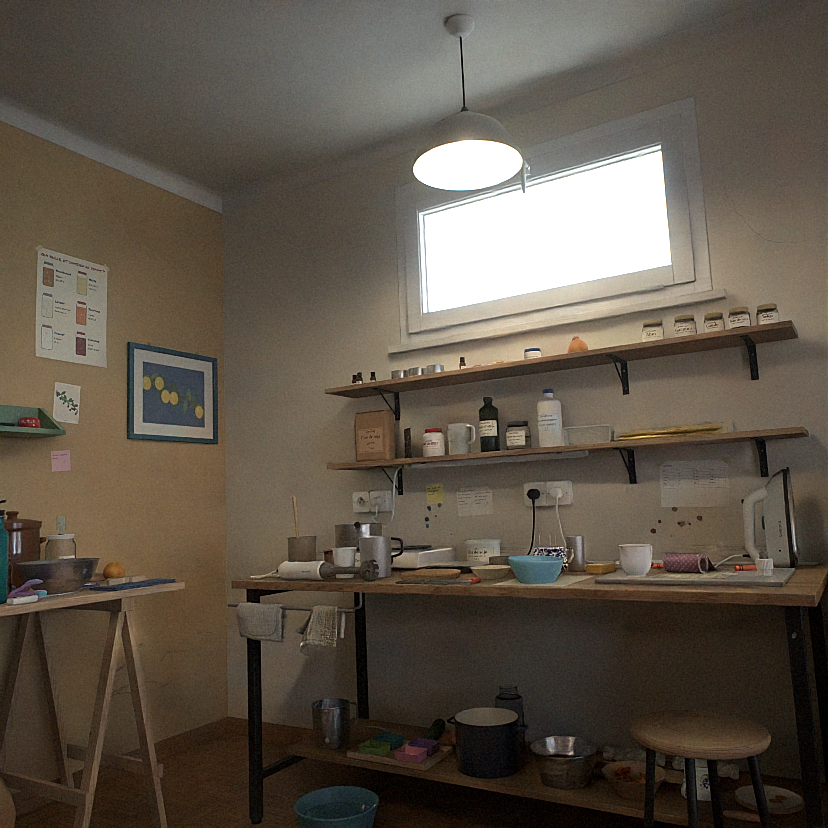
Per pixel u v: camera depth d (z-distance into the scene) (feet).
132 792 8.718
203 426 11.073
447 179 8.076
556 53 8.352
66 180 9.540
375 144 10.233
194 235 11.331
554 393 8.686
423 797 8.191
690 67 8.169
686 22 7.905
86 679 9.087
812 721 5.157
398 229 10.053
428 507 9.447
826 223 7.343
